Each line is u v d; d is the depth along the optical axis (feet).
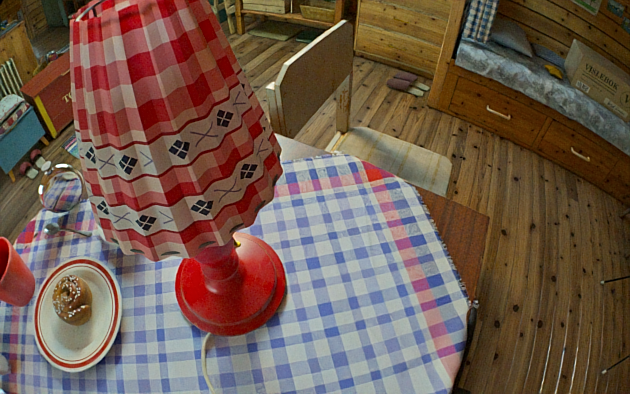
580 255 4.374
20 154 4.916
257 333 1.364
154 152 0.564
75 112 0.549
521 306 3.883
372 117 6.182
